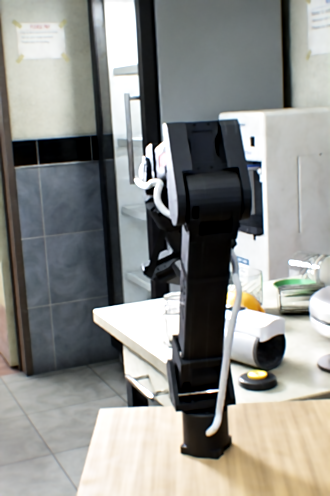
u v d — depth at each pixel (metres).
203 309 0.930
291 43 3.052
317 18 2.873
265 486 0.910
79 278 3.567
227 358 0.945
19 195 3.397
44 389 3.360
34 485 2.510
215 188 0.842
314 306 1.477
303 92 3.018
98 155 3.385
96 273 3.597
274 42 3.005
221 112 2.958
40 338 3.535
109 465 0.984
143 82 2.814
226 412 0.996
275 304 1.764
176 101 2.877
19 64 3.320
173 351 1.018
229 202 0.844
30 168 3.399
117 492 0.915
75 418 3.030
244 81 2.978
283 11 3.076
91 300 3.607
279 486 0.908
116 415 1.141
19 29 3.296
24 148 3.375
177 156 0.851
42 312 3.520
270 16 2.981
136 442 1.046
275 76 3.029
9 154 3.348
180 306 0.966
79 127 3.468
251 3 2.940
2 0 3.252
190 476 0.944
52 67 3.379
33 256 3.464
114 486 0.930
